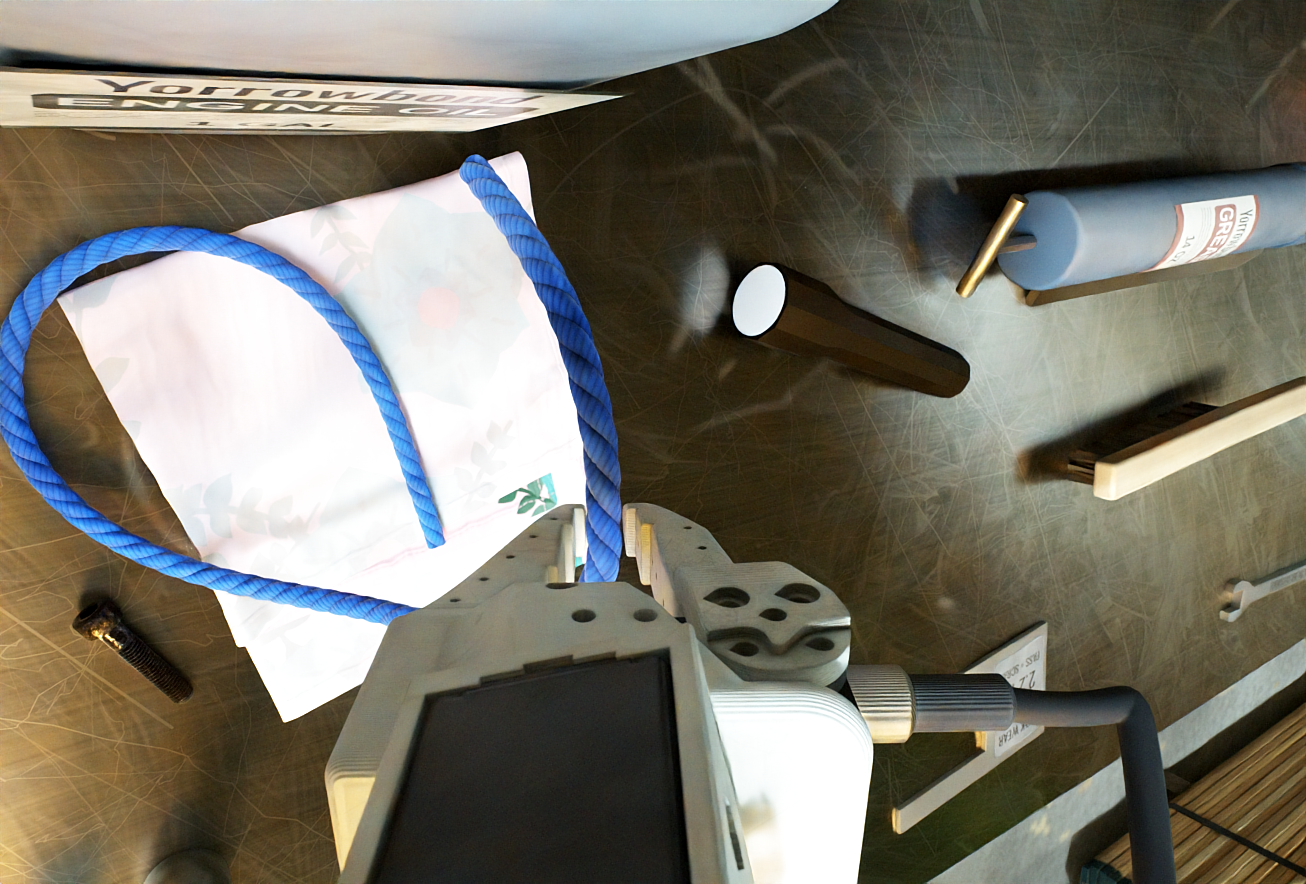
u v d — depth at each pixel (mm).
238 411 304
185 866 323
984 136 493
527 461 372
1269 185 581
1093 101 541
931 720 124
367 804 74
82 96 180
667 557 162
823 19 414
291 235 299
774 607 117
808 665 108
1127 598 704
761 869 108
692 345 412
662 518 180
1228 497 766
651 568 180
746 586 122
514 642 110
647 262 389
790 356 448
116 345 277
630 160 374
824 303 405
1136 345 629
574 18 138
